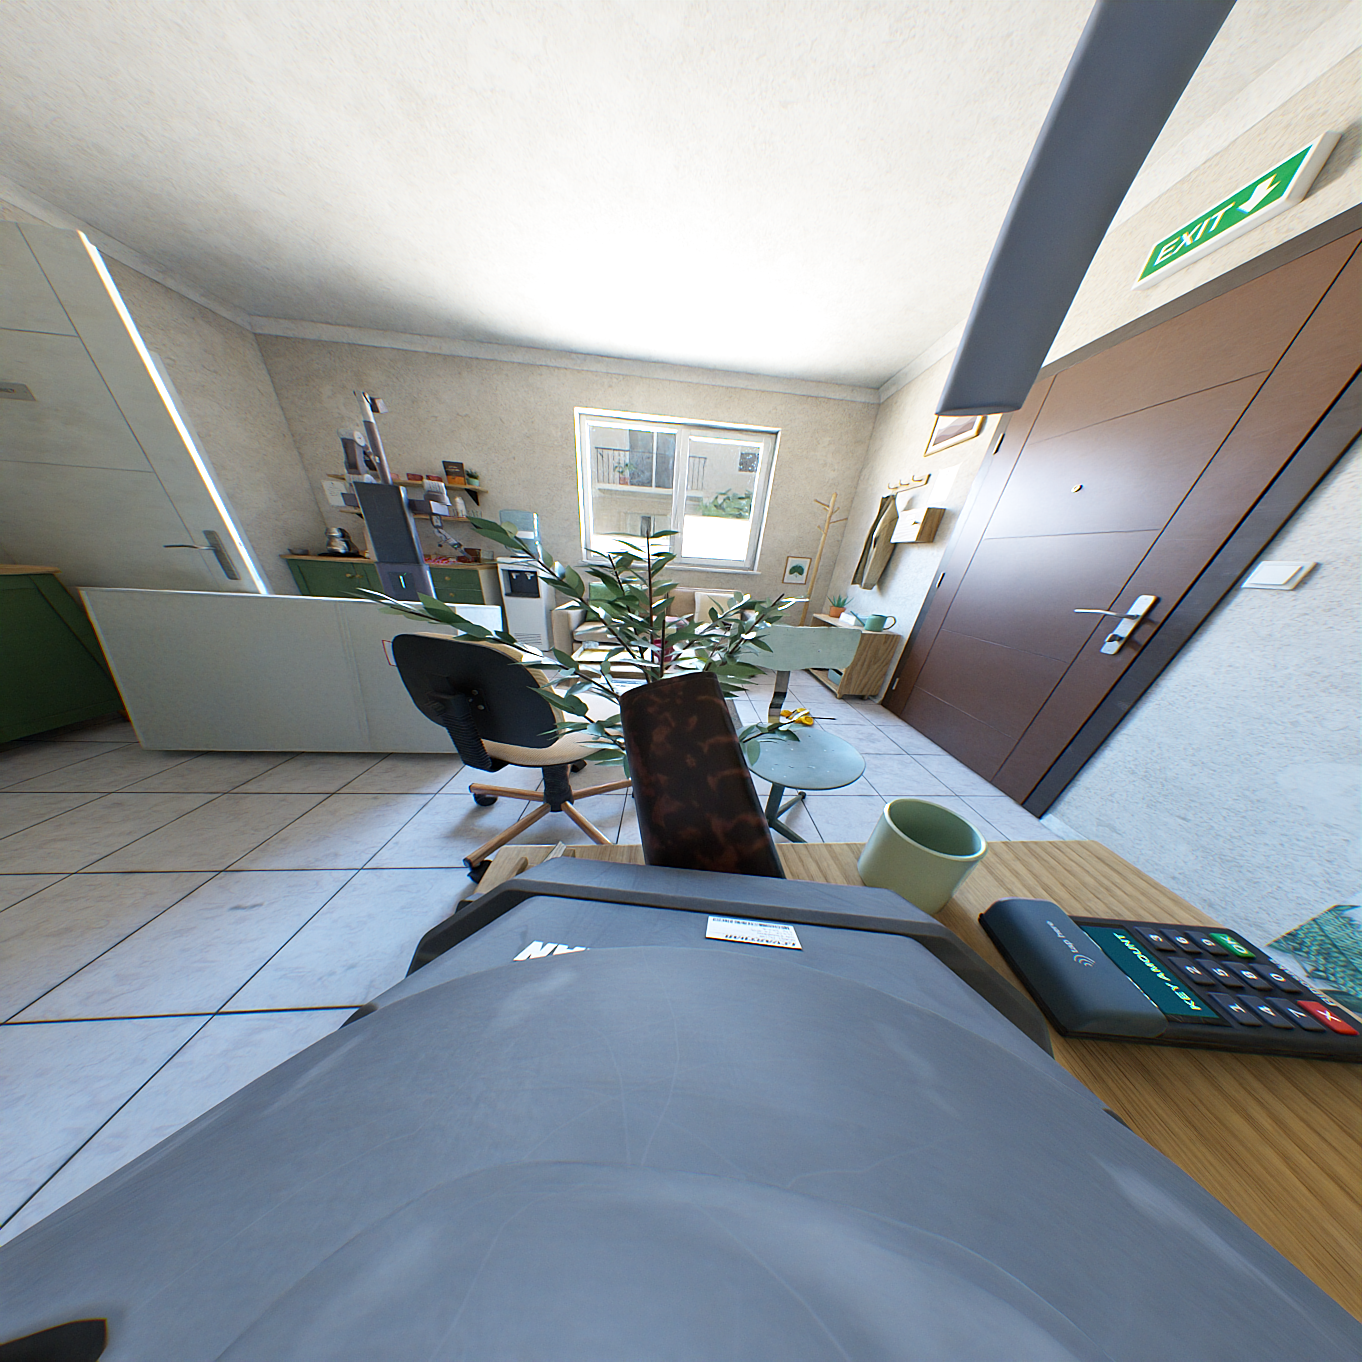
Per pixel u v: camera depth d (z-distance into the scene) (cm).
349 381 238.0
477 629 33.6
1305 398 81.9
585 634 243.0
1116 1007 20.3
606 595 266.3
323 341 227.8
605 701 111.8
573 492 278.4
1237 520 90.7
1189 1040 20.9
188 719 130.1
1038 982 23.2
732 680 38.0
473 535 288.8
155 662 123.6
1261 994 23.0
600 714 102.3
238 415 219.2
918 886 27.4
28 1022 62.7
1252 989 23.3
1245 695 88.7
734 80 95.7
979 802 141.6
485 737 80.0
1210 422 96.5
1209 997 22.7
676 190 125.5
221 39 94.4
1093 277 128.4
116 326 109.8
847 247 143.3
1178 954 25.2
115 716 161.3
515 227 144.4
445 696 67.6
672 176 120.9
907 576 219.8
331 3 86.7
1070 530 129.0
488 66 96.2
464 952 5.1
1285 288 85.7
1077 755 122.6
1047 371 141.4
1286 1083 20.4
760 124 104.9
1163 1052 21.4
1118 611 113.7
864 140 107.1
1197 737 96.2
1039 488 141.1
